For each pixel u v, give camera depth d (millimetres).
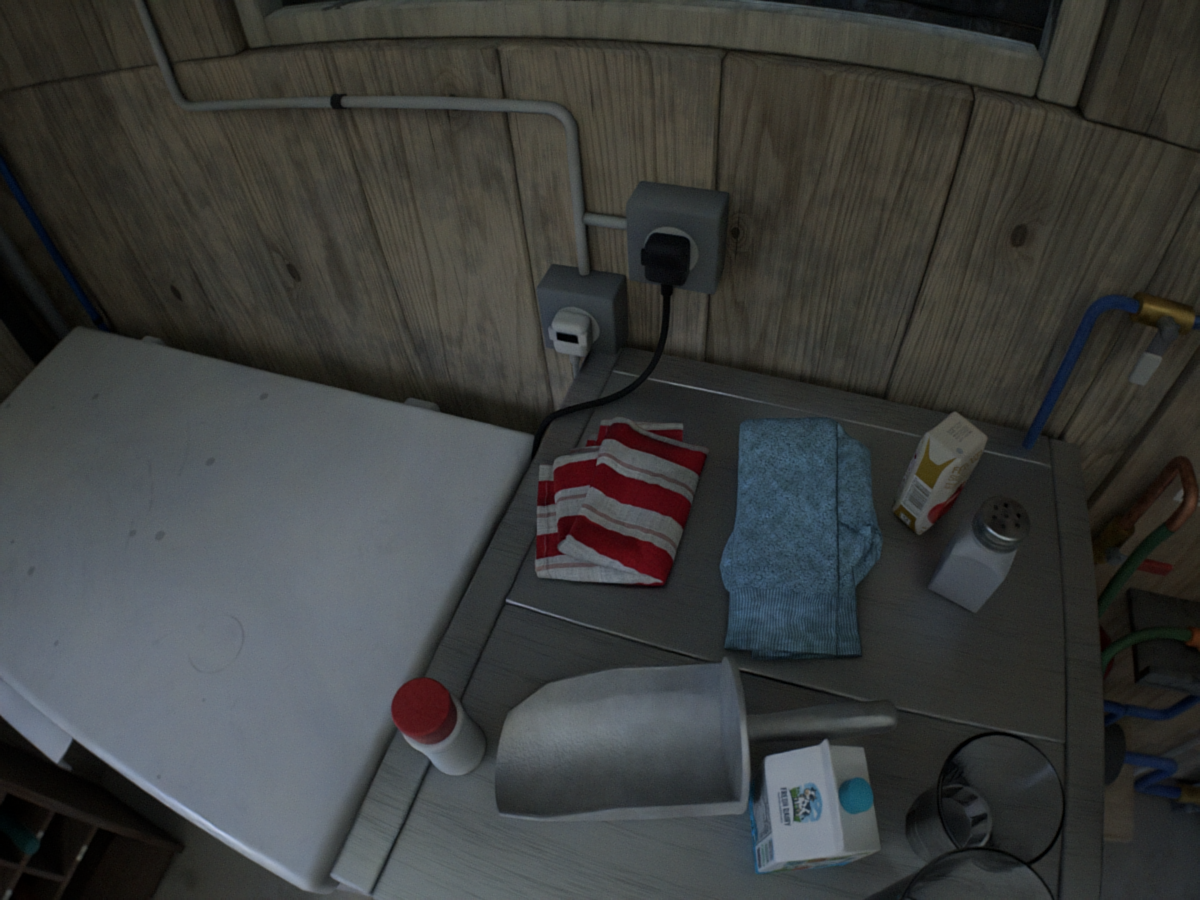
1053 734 421
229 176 751
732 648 486
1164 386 539
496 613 521
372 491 731
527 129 587
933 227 525
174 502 734
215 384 866
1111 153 419
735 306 662
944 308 578
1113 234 463
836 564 494
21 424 845
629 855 399
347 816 511
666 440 616
